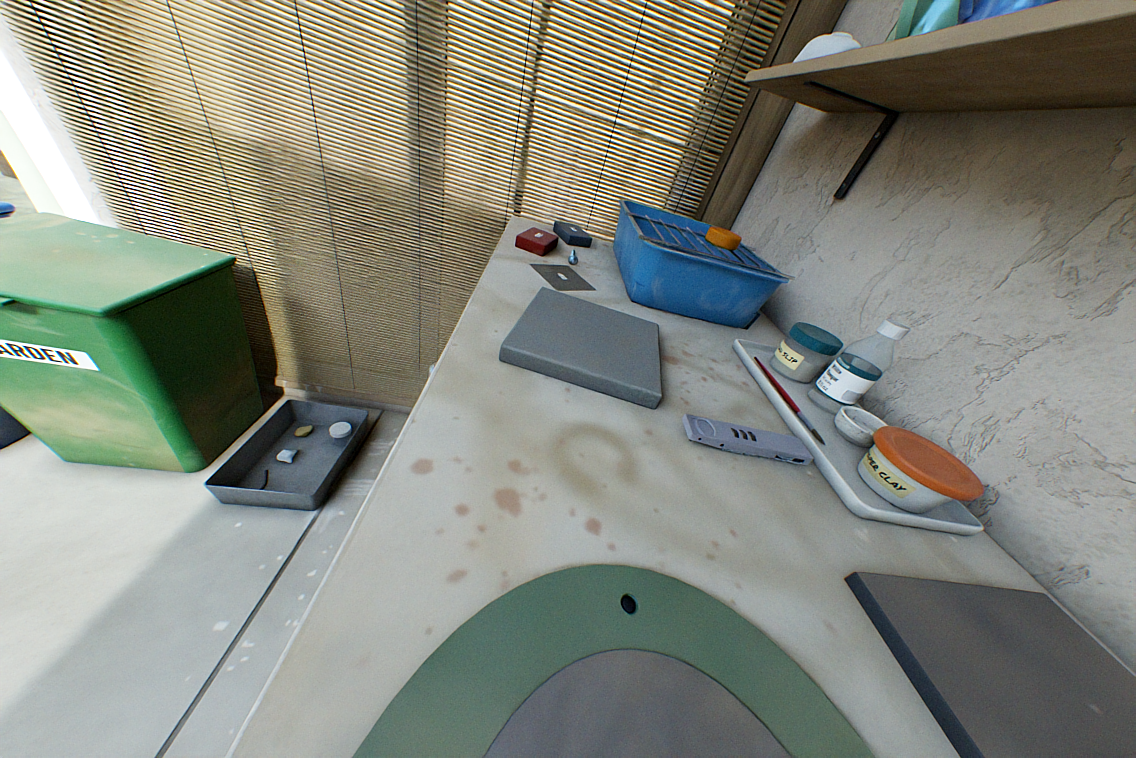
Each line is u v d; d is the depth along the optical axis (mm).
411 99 876
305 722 173
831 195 739
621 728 193
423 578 229
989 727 242
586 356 442
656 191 1007
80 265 837
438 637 208
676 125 921
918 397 512
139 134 912
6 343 808
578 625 226
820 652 261
